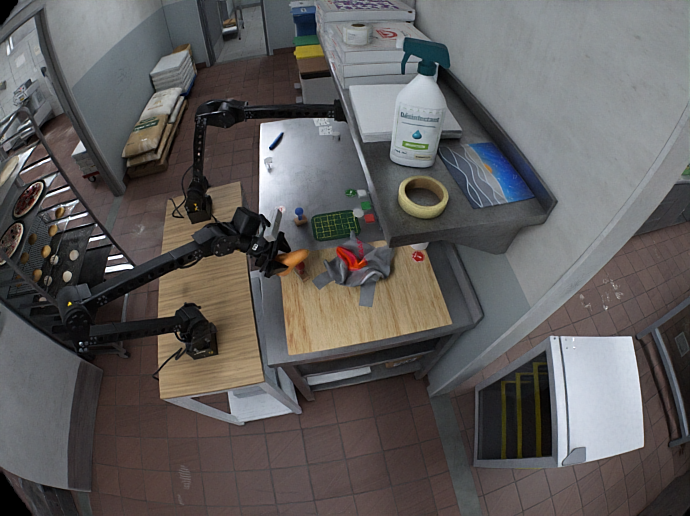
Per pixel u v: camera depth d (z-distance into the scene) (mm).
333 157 1482
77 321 478
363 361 1286
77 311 471
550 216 613
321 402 1676
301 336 984
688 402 1460
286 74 3923
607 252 531
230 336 994
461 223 586
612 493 1212
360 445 1541
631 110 351
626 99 354
